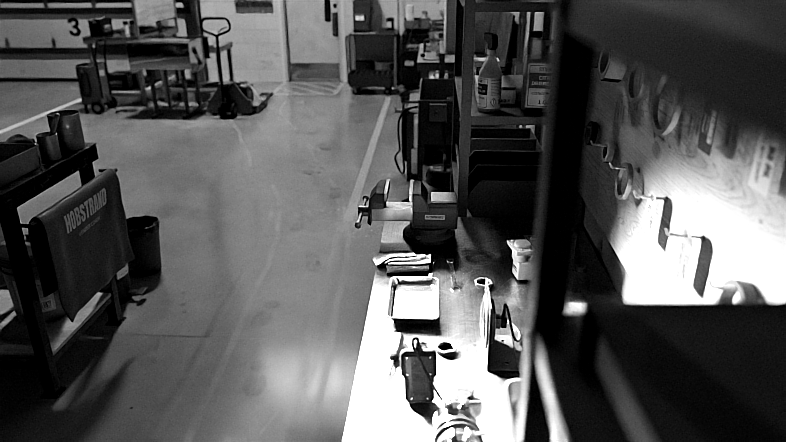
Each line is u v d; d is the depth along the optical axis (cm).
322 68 1024.2
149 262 399.6
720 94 23.0
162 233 465.1
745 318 52.5
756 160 99.4
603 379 52.6
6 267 300.5
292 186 558.6
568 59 54.3
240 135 720.4
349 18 980.2
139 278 399.9
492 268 206.8
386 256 211.6
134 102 890.0
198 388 297.2
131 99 909.1
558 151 57.4
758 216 104.7
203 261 421.7
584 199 222.8
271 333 340.3
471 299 188.2
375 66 975.8
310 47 1012.9
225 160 631.8
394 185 559.1
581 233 232.3
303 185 560.8
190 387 297.9
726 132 116.6
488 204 252.9
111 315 348.1
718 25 23.2
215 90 875.5
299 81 1028.8
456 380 152.3
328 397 290.4
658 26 29.4
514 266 199.6
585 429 47.9
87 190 293.9
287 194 539.8
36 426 273.8
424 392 142.8
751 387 44.5
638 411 44.9
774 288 99.4
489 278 200.4
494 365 157.3
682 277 127.4
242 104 805.0
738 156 111.9
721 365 46.8
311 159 632.8
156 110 805.2
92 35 830.1
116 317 348.4
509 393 143.0
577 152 57.3
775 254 99.3
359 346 328.3
